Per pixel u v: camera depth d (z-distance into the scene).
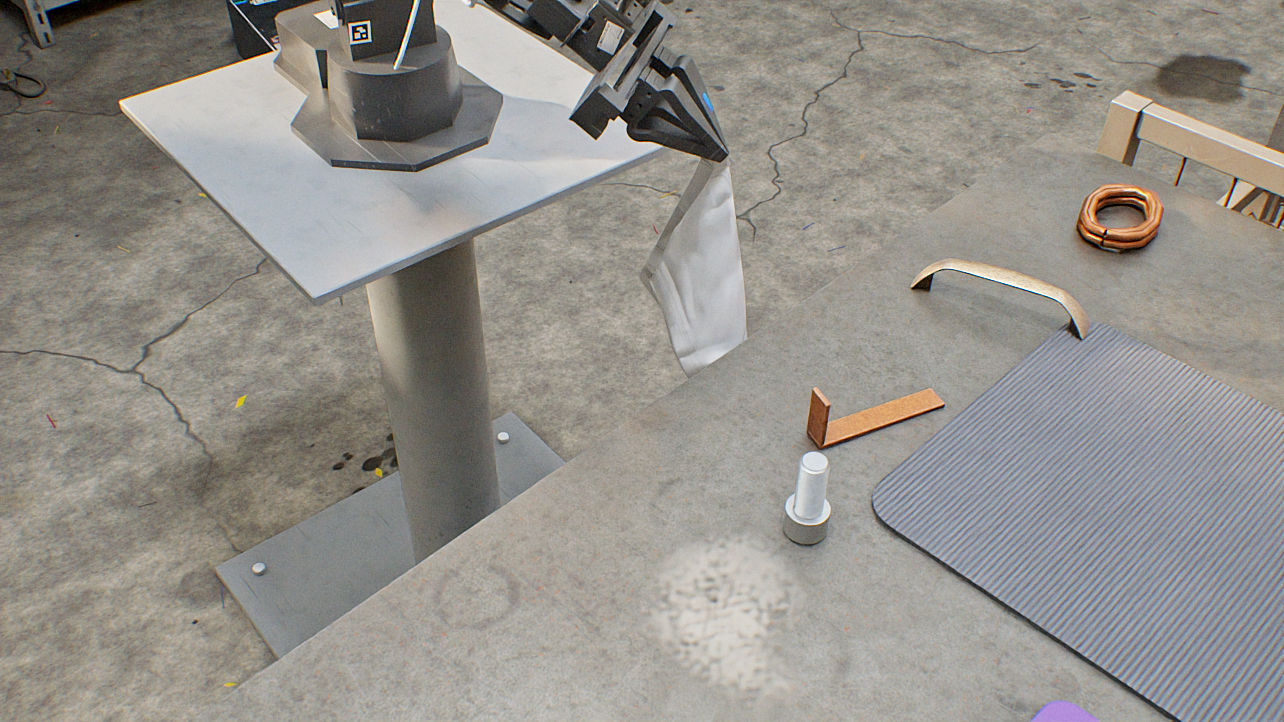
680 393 0.931
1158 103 2.902
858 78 2.984
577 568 0.804
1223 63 3.052
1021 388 0.932
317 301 1.051
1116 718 0.722
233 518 1.913
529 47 1.388
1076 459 0.876
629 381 2.157
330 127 1.237
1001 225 1.100
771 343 0.976
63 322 2.269
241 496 1.948
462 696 0.731
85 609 1.781
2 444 2.031
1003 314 1.005
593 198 2.586
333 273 1.071
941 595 0.789
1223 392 0.930
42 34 3.050
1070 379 0.940
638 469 0.871
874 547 0.819
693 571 0.802
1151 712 0.726
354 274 1.070
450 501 1.575
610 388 2.143
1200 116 2.858
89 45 3.086
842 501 0.850
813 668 0.747
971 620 0.775
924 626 0.771
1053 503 0.844
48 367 2.175
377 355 2.205
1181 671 0.742
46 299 2.319
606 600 0.785
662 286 1.038
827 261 2.425
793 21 3.211
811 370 0.952
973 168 2.684
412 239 1.109
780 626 0.770
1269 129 2.816
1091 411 0.913
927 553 0.813
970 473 0.865
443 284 1.351
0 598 1.794
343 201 1.154
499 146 1.229
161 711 1.655
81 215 2.527
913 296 1.022
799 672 0.745
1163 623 0.769
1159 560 0.807
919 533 0.823
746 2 3.294
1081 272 1.048
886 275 1.043
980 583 0.792
